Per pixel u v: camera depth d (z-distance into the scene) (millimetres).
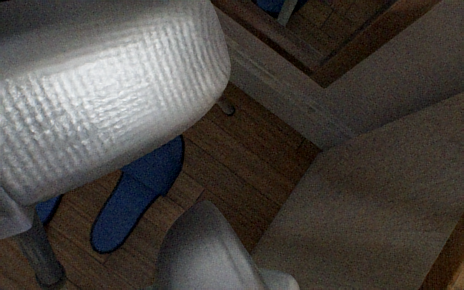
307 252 768
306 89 981
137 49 65
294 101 1024
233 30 961
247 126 1136
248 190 1115
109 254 1053
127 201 1048
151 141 72
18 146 65
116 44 64
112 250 1030
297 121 1101
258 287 61
